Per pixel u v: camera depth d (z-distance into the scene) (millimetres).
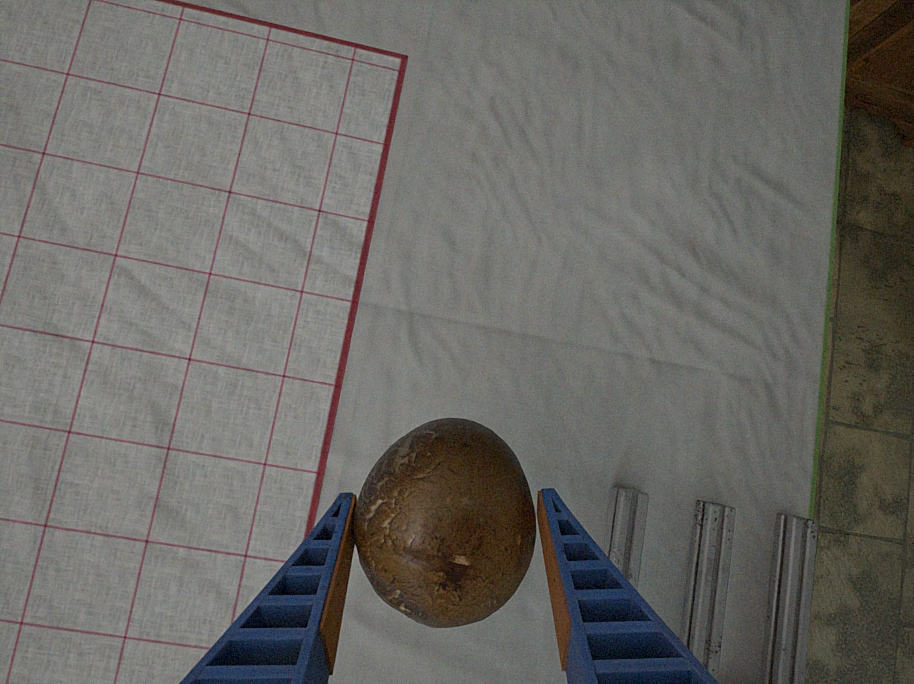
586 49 443
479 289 408
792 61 469
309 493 374
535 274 415
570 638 131
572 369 411
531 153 426
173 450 365
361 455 383
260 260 387
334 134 405
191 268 380
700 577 387
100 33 390
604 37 447
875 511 1252
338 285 393
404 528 153
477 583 156
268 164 396
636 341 420
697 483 414
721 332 431
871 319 1309
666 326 425
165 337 373
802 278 446
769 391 430
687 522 409
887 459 1272
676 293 429
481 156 420
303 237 393
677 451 414
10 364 357
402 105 416
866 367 1292
